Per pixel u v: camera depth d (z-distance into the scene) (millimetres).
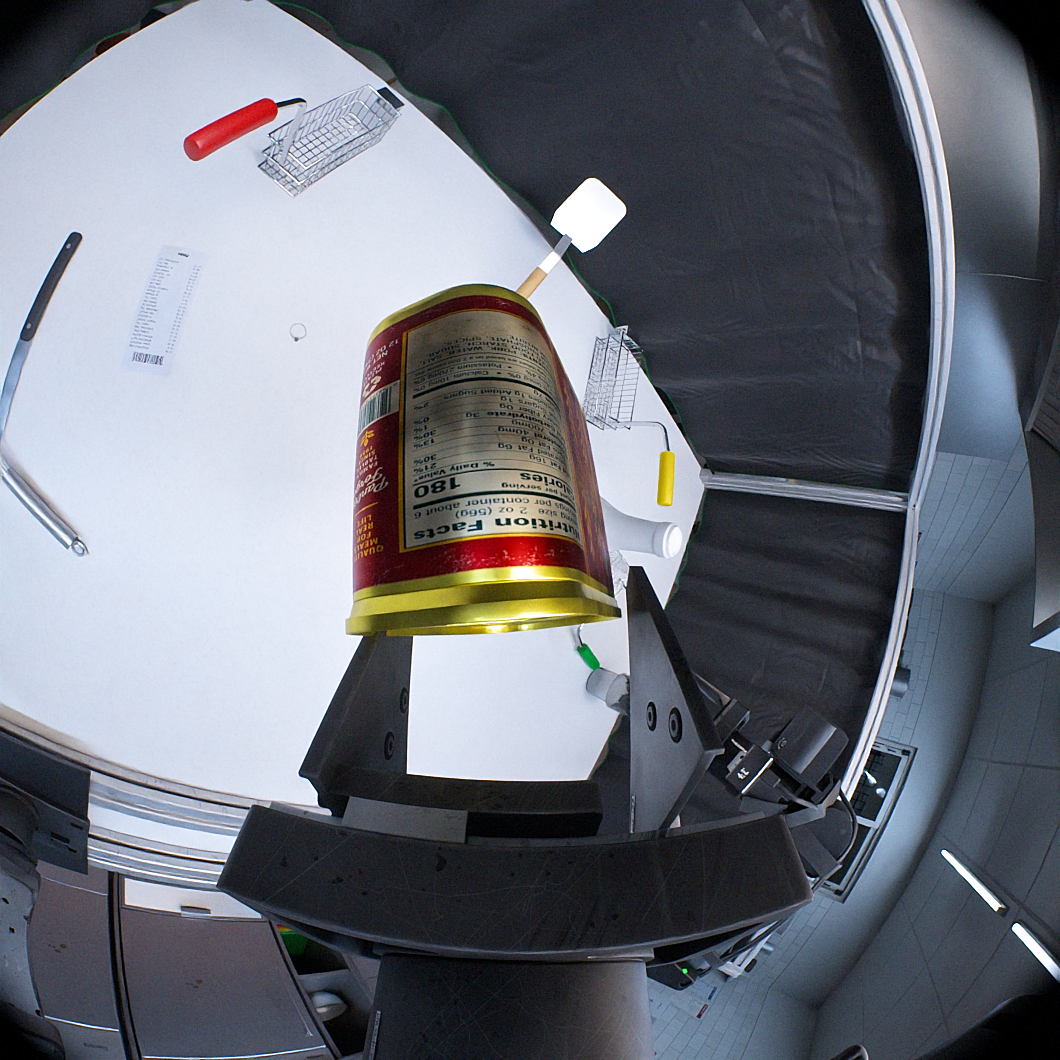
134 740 277
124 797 235
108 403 241
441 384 81
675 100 265
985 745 1197
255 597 373
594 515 119
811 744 286
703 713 72
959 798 1234
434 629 125
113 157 152
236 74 194
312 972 930
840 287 377
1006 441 838
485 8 199
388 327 93
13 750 145
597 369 677
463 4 197
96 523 249
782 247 384
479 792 64
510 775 689
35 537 202
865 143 189
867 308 375
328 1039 485
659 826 79
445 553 71
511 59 279
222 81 188
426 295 447
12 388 159
